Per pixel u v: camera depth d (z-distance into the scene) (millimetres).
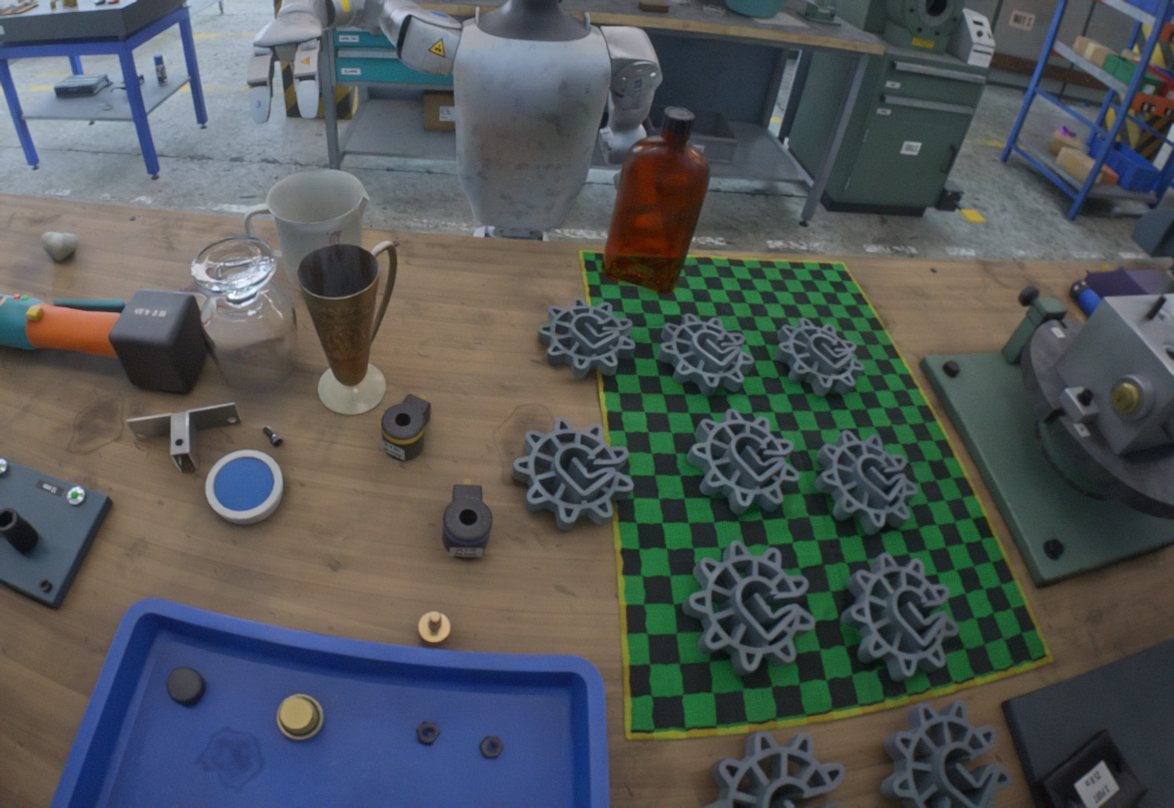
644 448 437
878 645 243
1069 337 353
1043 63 2199
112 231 731
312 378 523
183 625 300
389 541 382
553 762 238
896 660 230
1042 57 2202
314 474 433
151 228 737
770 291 593
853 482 354
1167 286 373
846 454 378
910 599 262
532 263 663
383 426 435
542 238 883
